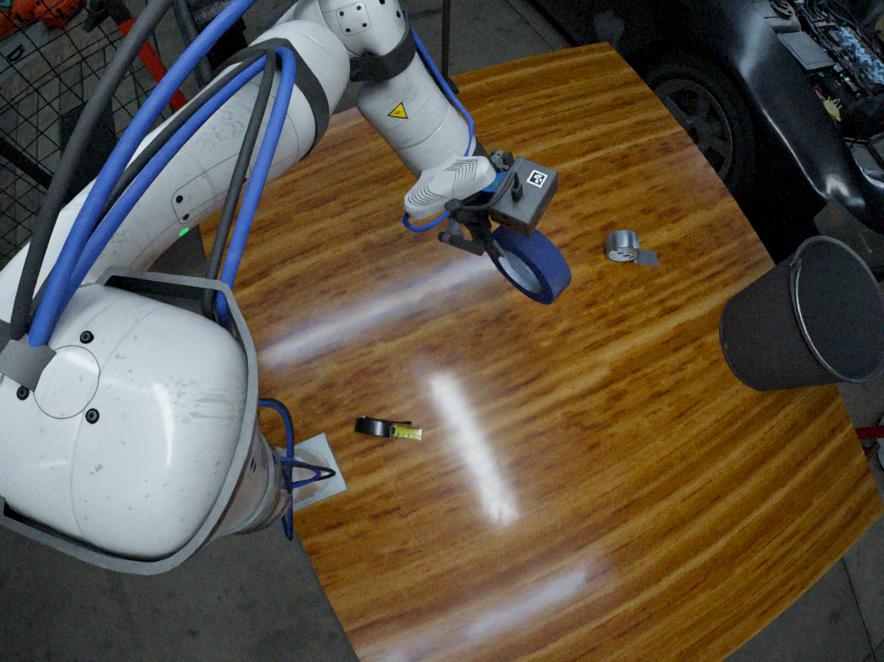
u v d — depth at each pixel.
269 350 0.841
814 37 1.171
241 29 1.599
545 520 0.754
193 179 0.167
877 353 0.587
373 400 0.816
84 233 0.089
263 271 0.887
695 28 1.087
